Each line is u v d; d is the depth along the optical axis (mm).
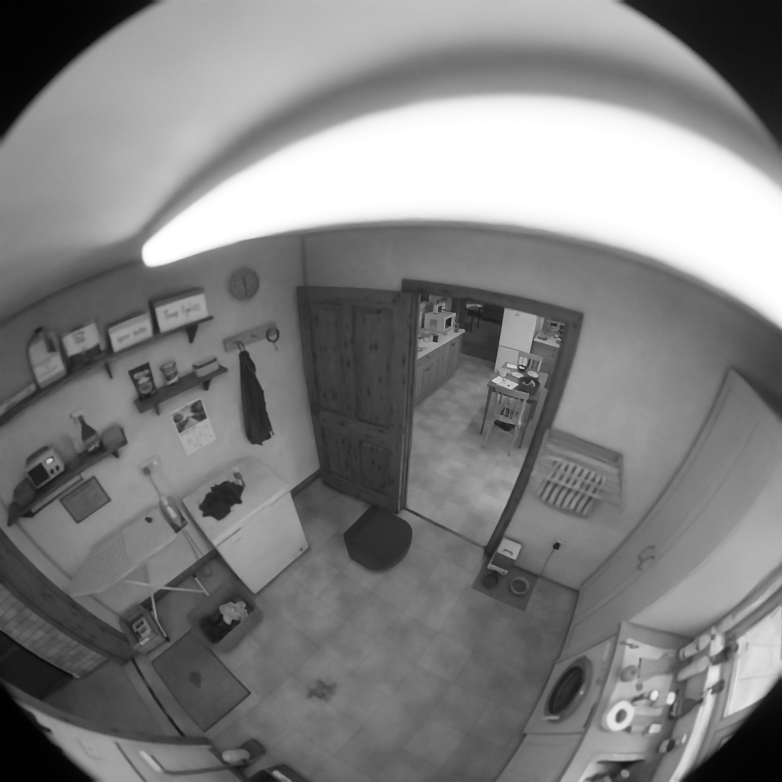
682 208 55
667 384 984
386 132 109
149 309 1219
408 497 2865
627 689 549
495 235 1213
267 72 69
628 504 1336
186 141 123
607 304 1044
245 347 1887
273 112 120
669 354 928
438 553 2305
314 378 2290
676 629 668
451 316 4589
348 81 93
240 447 2116
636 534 1303
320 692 1272
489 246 1260
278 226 1058
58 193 76
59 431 888
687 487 917
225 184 201
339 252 1798
